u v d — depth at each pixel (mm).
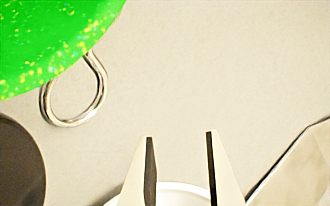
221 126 402
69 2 189
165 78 360
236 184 220
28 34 187
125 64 339
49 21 188
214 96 389
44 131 323
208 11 361
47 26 187
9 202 309
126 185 225
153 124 367
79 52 184
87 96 332
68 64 182
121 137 356
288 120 441
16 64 179
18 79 176
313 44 429
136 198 219
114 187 366
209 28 366
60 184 341
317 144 467
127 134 357
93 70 328
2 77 174
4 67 177
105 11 185
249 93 407
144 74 350
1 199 306
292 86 431
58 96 321
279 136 441
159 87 359
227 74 389
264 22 392
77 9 187
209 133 249
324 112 464
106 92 333
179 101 372
